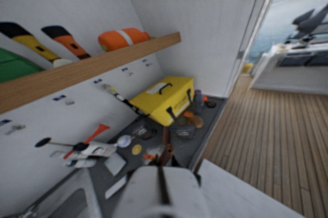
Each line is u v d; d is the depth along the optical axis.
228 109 1.478
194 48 0.442
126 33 0.316
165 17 0.395
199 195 0.096
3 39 0.236
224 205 0.303
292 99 1.333
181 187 0.104
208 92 0.657
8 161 0.313
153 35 0.502
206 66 0.489
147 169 0.141
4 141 0.292
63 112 0.374
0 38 0.233
